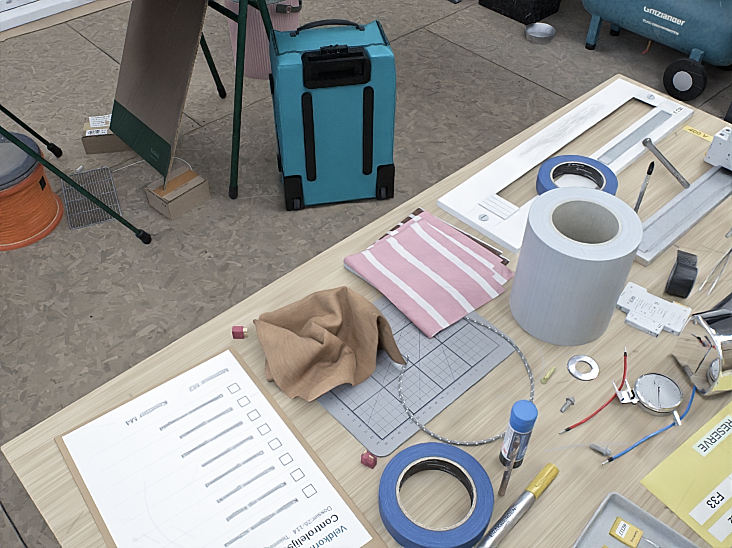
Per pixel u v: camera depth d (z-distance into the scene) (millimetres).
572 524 729
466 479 746
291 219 2391
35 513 1665
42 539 1622
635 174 1135
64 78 3018
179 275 2207
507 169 1123
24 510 1670
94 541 716
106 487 753
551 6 3384
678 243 1023
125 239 2321
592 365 866
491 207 1056
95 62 3111
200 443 790
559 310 850
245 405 825
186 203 2396
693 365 835
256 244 2305
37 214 2288
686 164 1153
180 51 2269
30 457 781
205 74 3043
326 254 1006
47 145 2573
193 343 893
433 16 3420
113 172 2568
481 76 3036
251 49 2917
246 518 729
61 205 2420
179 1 2238
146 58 2399
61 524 728
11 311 2102
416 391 839
